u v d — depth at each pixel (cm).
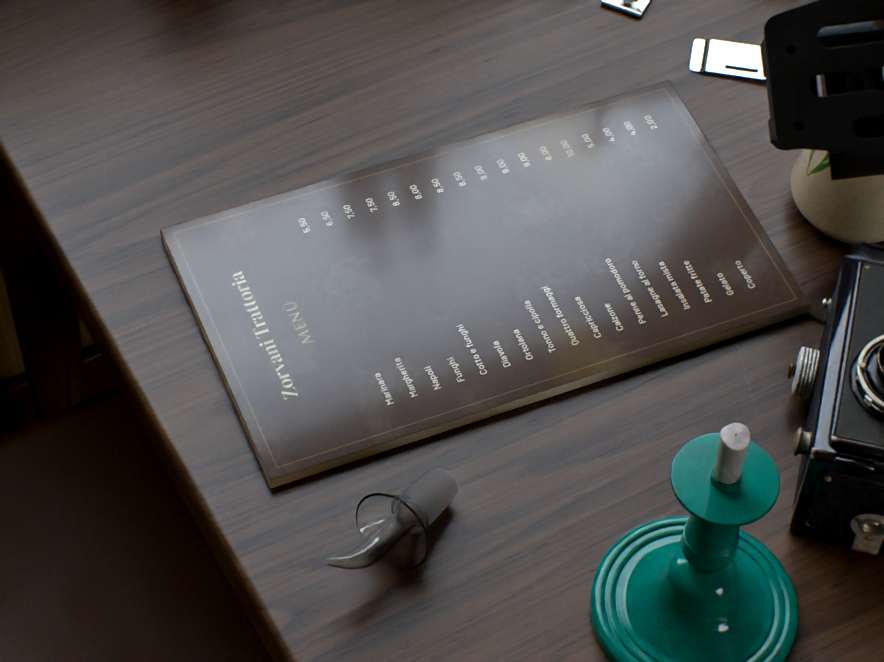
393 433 119.5
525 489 118.7
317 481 118.6
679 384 123.0
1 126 132.2
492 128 133.3
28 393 200.6
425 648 113.1
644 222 128.5
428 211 128.4
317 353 122.4
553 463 119.7
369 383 121.4
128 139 131.9
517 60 136.5
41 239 129.2
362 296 124.8
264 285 125.0
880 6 74.0
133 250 127.1
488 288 125.4
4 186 160.7
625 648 112.5
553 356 122.8
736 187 130.2
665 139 132.2
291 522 117.1
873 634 114.4
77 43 136.2
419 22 138.1
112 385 205.9
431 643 113.2
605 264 126.6
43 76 134.5
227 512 117.3
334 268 125.8
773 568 115.4
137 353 123.0
